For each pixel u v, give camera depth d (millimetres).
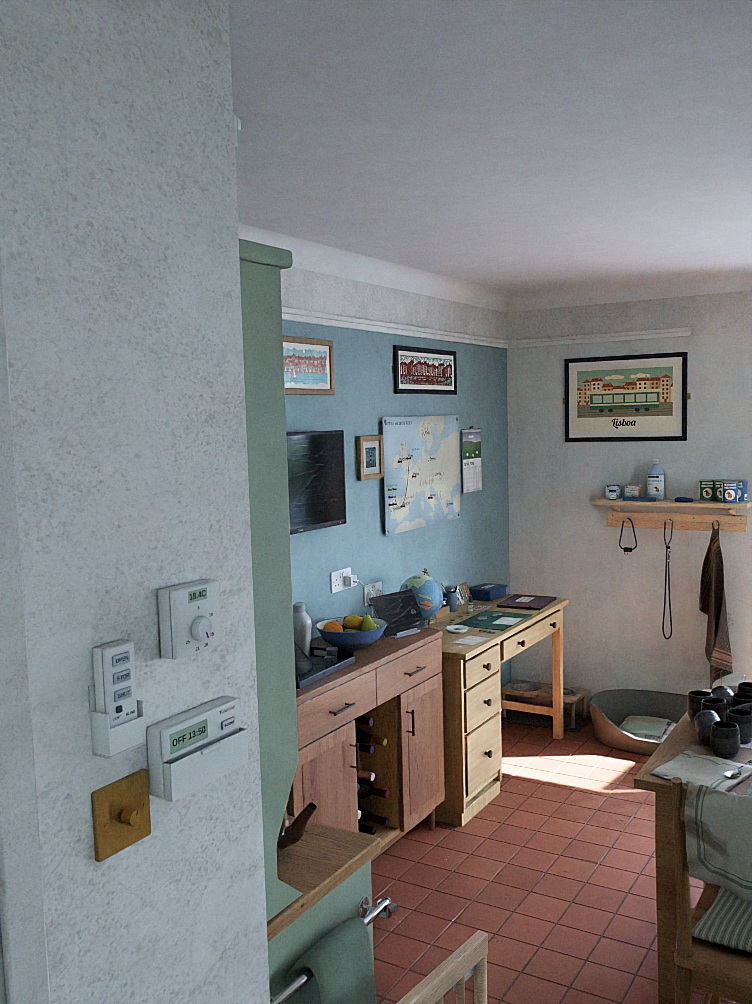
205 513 1231
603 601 5109
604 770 4411
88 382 1054
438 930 3077
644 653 5017
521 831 3790
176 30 1160
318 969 1519
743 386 4621
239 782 1308
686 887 2088
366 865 1771
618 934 3024
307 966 1521
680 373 4763
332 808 3074
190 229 1191
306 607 3629
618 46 1683
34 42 979
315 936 1627
